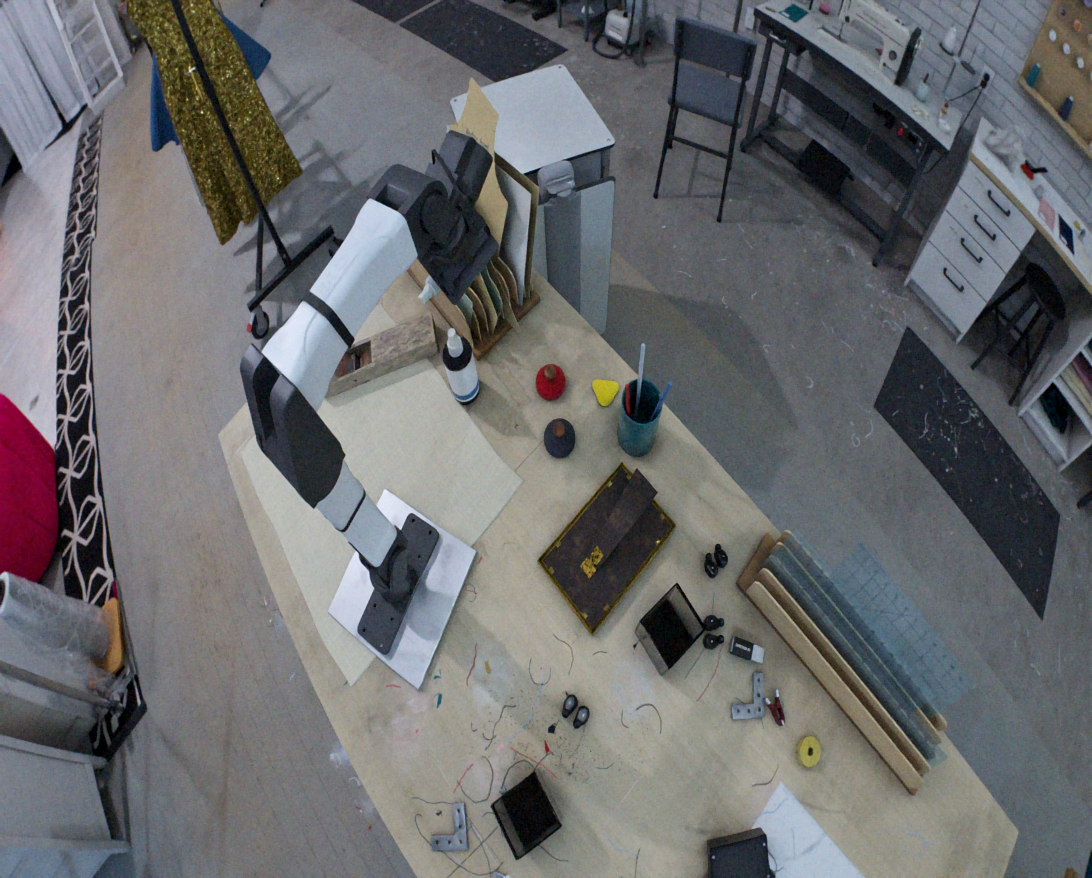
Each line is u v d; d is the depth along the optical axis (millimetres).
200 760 1380
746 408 1971
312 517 845
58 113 4708
